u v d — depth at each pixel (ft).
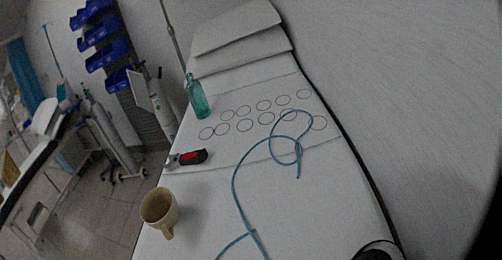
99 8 3.316
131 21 4.087
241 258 0.739
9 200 1.283
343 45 1.096
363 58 0.861
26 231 2.368
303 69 2.416
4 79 4.863
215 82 2.781
